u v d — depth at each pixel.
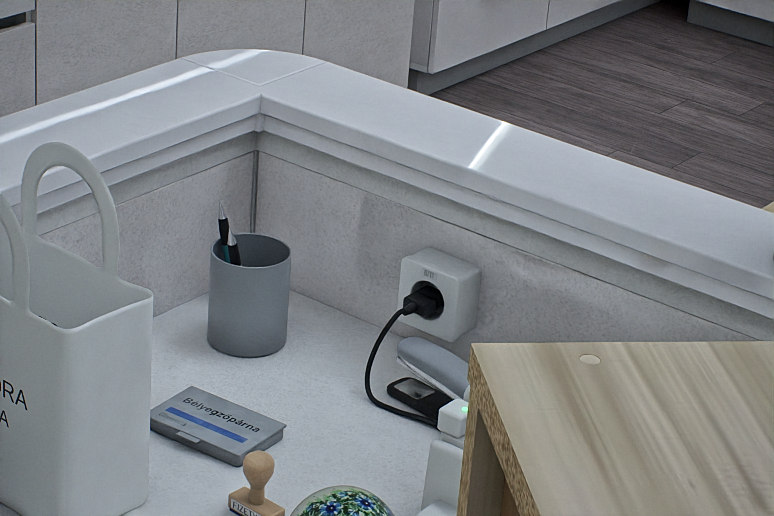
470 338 1.986
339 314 2.076
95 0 3.934
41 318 1.593
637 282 1.841
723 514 1.069
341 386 1.938
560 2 5.502
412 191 1.975
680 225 1.815
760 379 1.211
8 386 1.651
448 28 5.088
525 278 1.920
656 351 1.234
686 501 1.078
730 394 1.191
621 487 1.086
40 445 1.645
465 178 1.905
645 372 1.208
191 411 1.843
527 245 1.907
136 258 1.988
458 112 2.031
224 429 1.818
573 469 1.099
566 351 1.225
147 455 1.705
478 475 1.227
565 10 5.539
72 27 3.906
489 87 5.309
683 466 1.111
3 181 1.792
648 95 5.344
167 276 2.037
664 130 5.119
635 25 5.874
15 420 1.658
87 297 1.706
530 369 1.200
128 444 1.681
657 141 5.046
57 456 1.630
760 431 1.153
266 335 1.969
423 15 5.059
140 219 1.973
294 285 2.116
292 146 2.056
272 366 1.964
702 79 5.491
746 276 1.745
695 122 5.187
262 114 2.049
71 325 1.732
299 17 4.486
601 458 1.112
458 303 1.932
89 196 1.901
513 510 1.209
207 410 1.846
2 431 1.676
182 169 2.001
